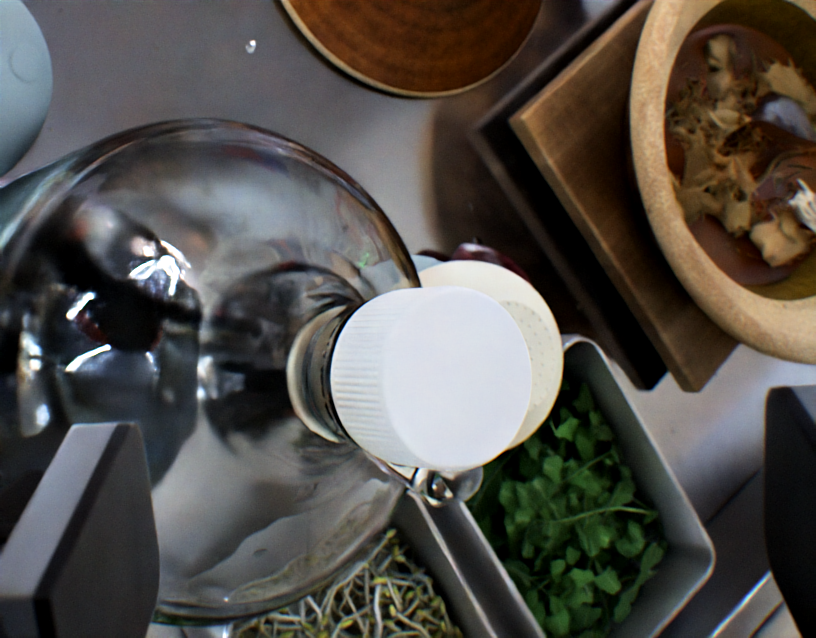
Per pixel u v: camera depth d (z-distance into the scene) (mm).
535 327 514
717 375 736
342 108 649
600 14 731
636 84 613
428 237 662
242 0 632
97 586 120
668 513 661
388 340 289
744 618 632
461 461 292
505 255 640
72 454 132
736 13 695
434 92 666
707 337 702
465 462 293
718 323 621
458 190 673
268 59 635
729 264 681
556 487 631
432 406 291
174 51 613
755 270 689
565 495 634
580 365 651
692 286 611
